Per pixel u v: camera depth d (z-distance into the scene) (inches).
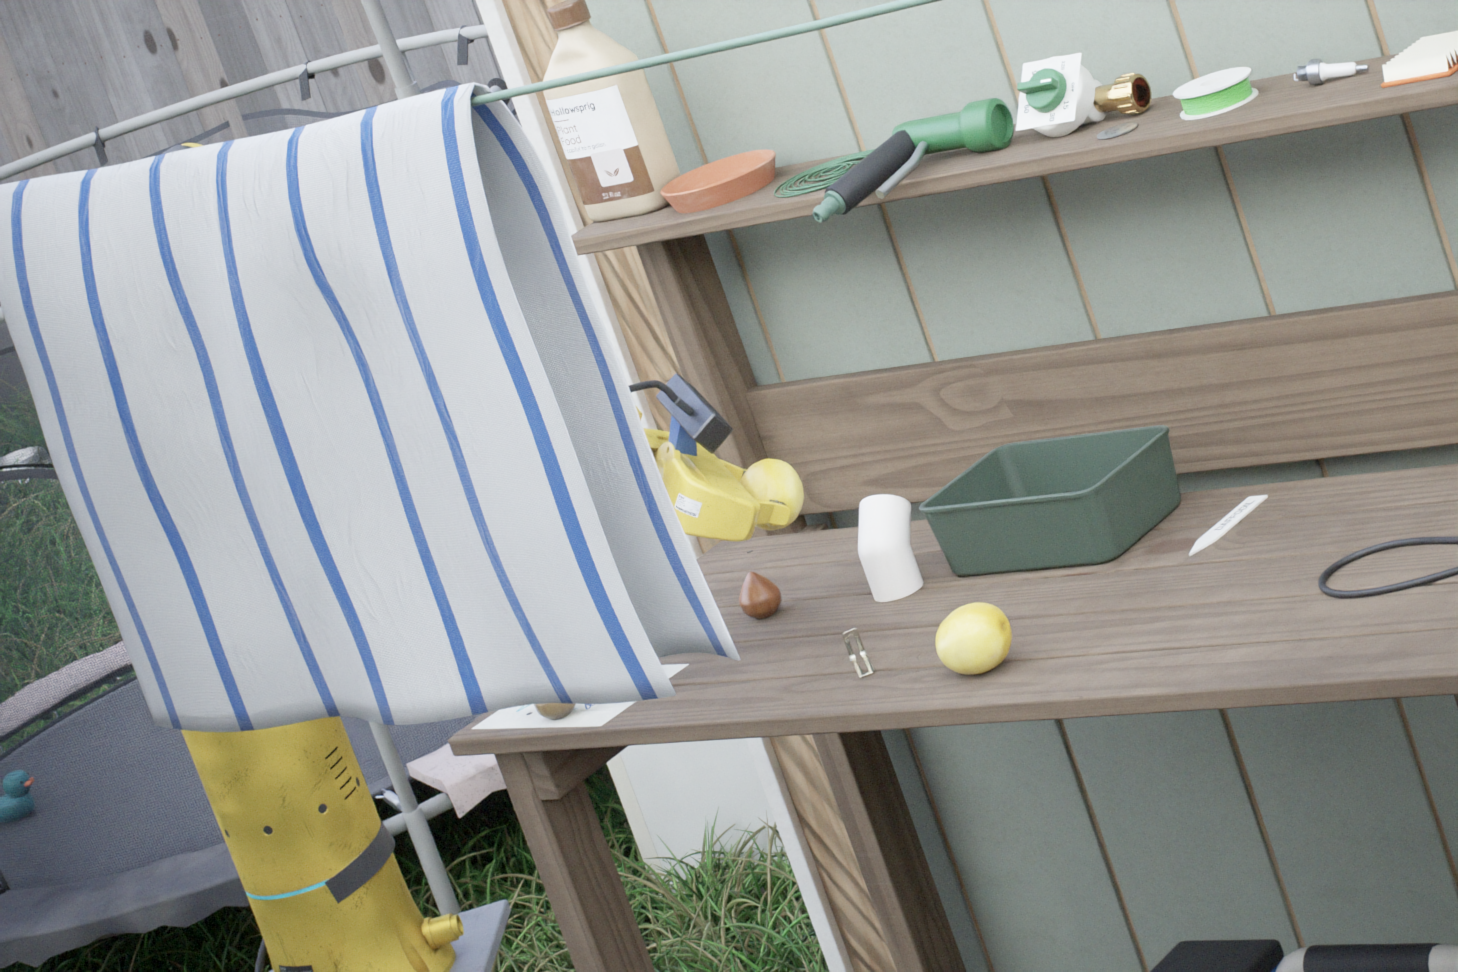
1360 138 135.90
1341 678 118.46
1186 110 134.11
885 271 150.33
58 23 378.42
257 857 124.36
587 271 158.64
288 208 74.56
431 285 72.98
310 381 76.02
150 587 80.79
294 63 361.94
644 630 75.75
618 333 159.29
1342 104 128.41
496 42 156.79
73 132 383.05
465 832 239.08
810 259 152.26
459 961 127.22
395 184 72.84
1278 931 151.44
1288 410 139.89
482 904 215.19
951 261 148.30
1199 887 152.90
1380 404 137.53
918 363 151.11
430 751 221.13
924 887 159.44
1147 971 156.38
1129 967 156.58
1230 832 150.96
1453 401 135.75
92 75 378.42
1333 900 149.30
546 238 73.44
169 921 208.22
